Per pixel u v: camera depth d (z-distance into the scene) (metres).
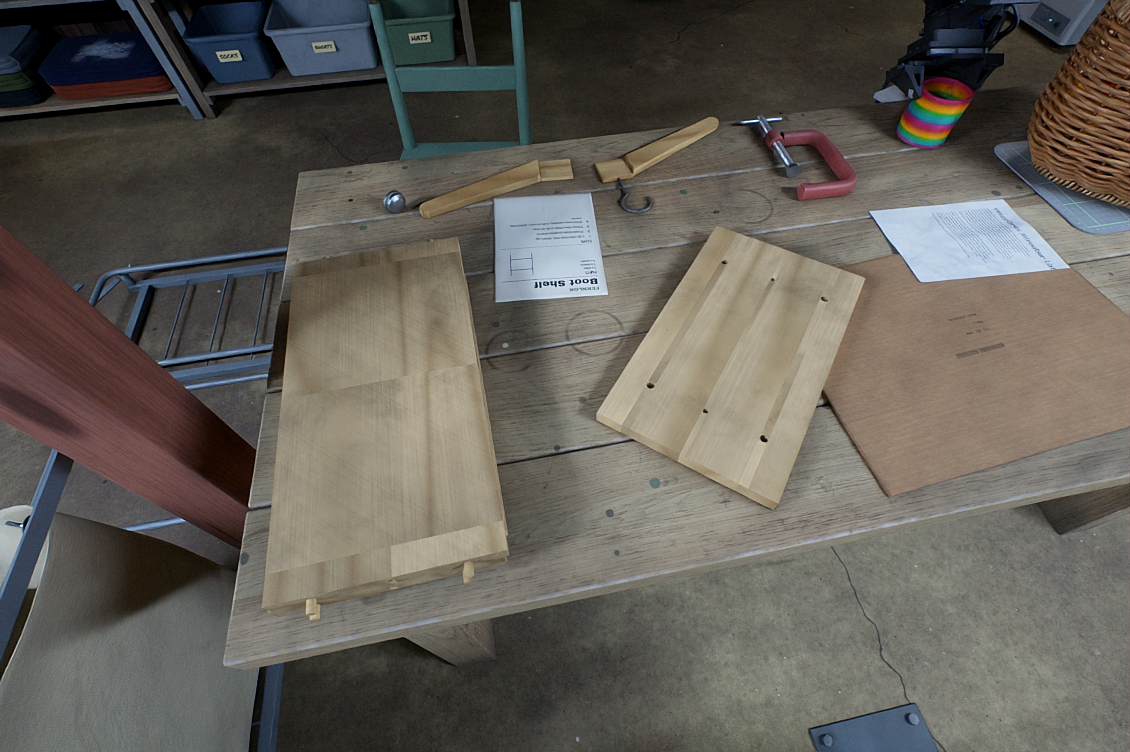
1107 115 0.696
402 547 0.454
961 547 1.306
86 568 0.688
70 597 0.665
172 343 1.681
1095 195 0.781
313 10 2.436
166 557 0.836
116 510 1.373
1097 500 1.219
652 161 0.836
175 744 0.787
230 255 1.773
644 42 2.797
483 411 0.529
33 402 0.485
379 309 0.606
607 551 0.503
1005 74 2.588
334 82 2.381
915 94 0.832
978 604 1.233
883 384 0.603
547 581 0.488
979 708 1.118
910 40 2.791
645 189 0.811
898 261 0.714
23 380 0.460
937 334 0.643
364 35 2.293
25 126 2.383
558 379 0.615
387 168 0.844
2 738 0.558
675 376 0.593
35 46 2.264
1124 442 0.565
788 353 0.608
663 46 2.771
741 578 1.268
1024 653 1.175
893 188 0.808
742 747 1.082
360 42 2.313
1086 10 2.535
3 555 0.777
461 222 0.770
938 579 1.264
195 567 0.899
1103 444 0.563
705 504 0.529
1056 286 0.687
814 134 0.854
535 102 2.471
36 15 2.319
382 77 2.403
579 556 0.501
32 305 0.450
